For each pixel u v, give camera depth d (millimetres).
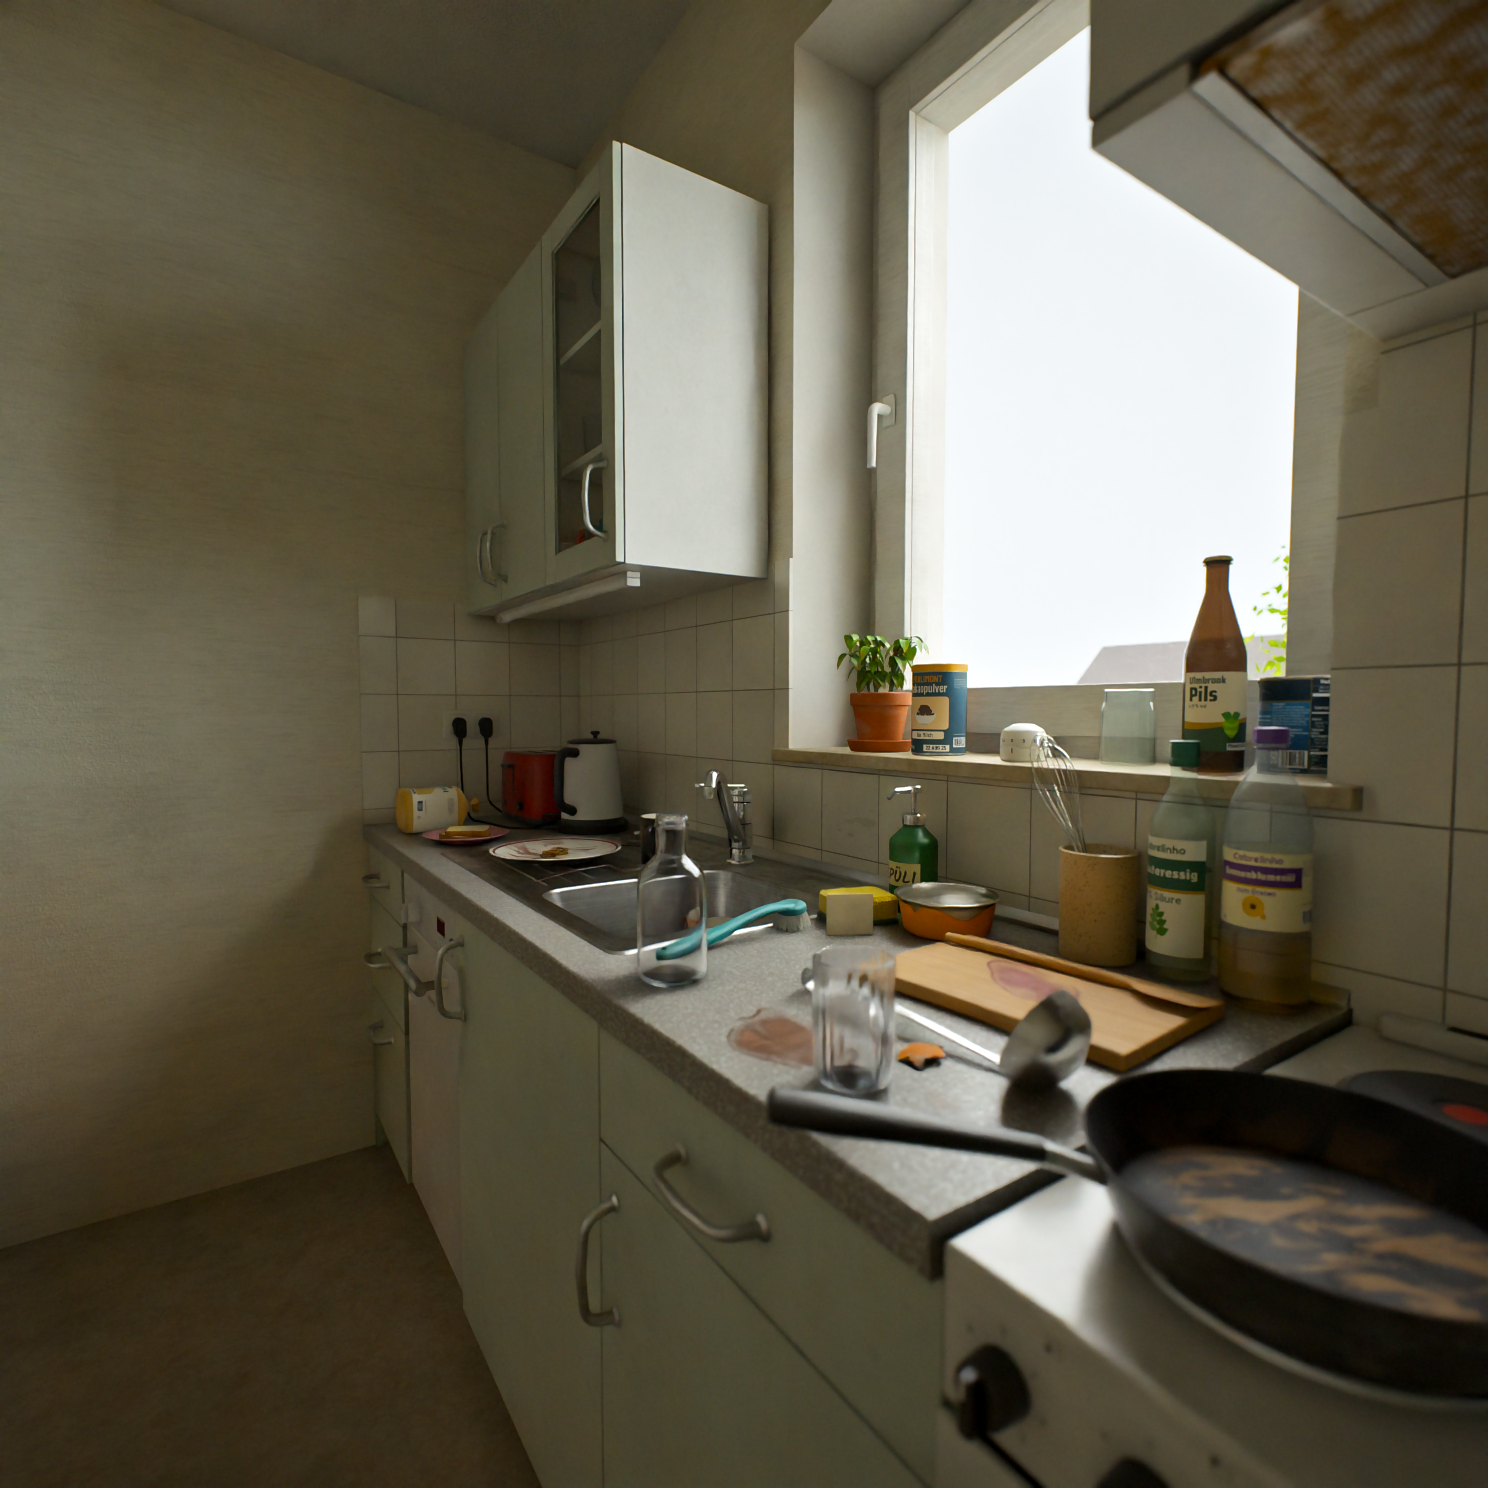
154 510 1831
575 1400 982
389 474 2102
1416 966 762
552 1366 1047
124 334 1788
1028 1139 459
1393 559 768
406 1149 1800
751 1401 656
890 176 1555
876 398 1632
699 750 1845
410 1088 1784
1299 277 653
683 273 1470
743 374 1552
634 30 1865
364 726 2086
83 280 1745
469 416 2136
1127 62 478
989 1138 456
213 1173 1948
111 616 1796
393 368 2097
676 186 1455
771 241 1578
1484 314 709
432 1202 1635
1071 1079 653
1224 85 452
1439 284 664
